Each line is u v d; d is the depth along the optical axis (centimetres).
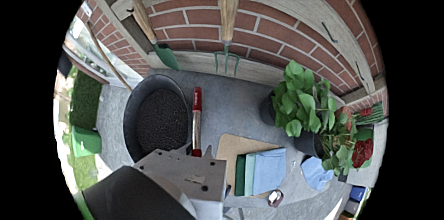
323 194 96.8
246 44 33.3
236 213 104.5
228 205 34.8
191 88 43.6
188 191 7.9
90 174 76.4
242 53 38.3
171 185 6.8
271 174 34.5
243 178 35.6
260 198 35.0
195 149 19.9
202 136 40.2
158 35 32.7
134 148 29.7
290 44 26.5
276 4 12.7
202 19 26.1
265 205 34.1
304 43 23.3
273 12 19.0
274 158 35.9
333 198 87.8
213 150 39.2
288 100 21.1
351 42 7.1
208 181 9.5
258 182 33.2
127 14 14.5
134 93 31.3
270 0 12.4
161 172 9.7
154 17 23.9
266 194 34.8
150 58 37.4
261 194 34.9
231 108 42.0
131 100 31.1
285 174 36.2
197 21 26.9
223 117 41.4
